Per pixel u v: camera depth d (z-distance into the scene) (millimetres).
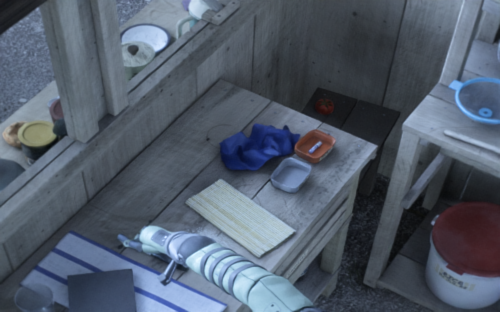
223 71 2661
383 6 2835
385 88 3109
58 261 2239
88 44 1994
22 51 3858
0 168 2385
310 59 3191
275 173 2408
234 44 2629
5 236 2049
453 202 3311
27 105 2702
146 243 2051
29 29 3943
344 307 3121
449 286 2951
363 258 3248
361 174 2910
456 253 2851
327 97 3117
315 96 3118
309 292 2969
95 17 1943
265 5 2576
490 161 2376
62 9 1805
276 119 2555
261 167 2446
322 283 2991
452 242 2877
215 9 2425
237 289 1730
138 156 2459
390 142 3299
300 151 2442
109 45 2018
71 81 1971
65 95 2031
